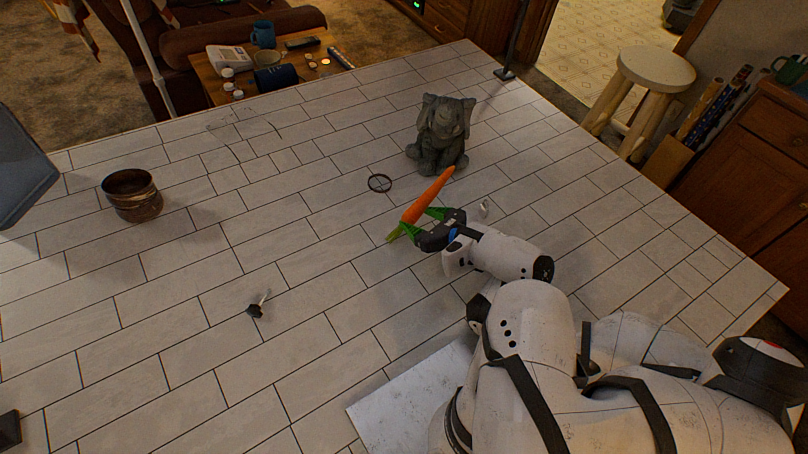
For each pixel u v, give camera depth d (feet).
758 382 1.657
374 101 4.414
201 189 3.470
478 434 1.416
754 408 1.577
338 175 3.711
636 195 3.905
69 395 2.438
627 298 3.200
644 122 6.860
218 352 2.667
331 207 3.480
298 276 3.055
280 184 3.583
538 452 1.292
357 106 4.336
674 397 1.473
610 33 11.519
